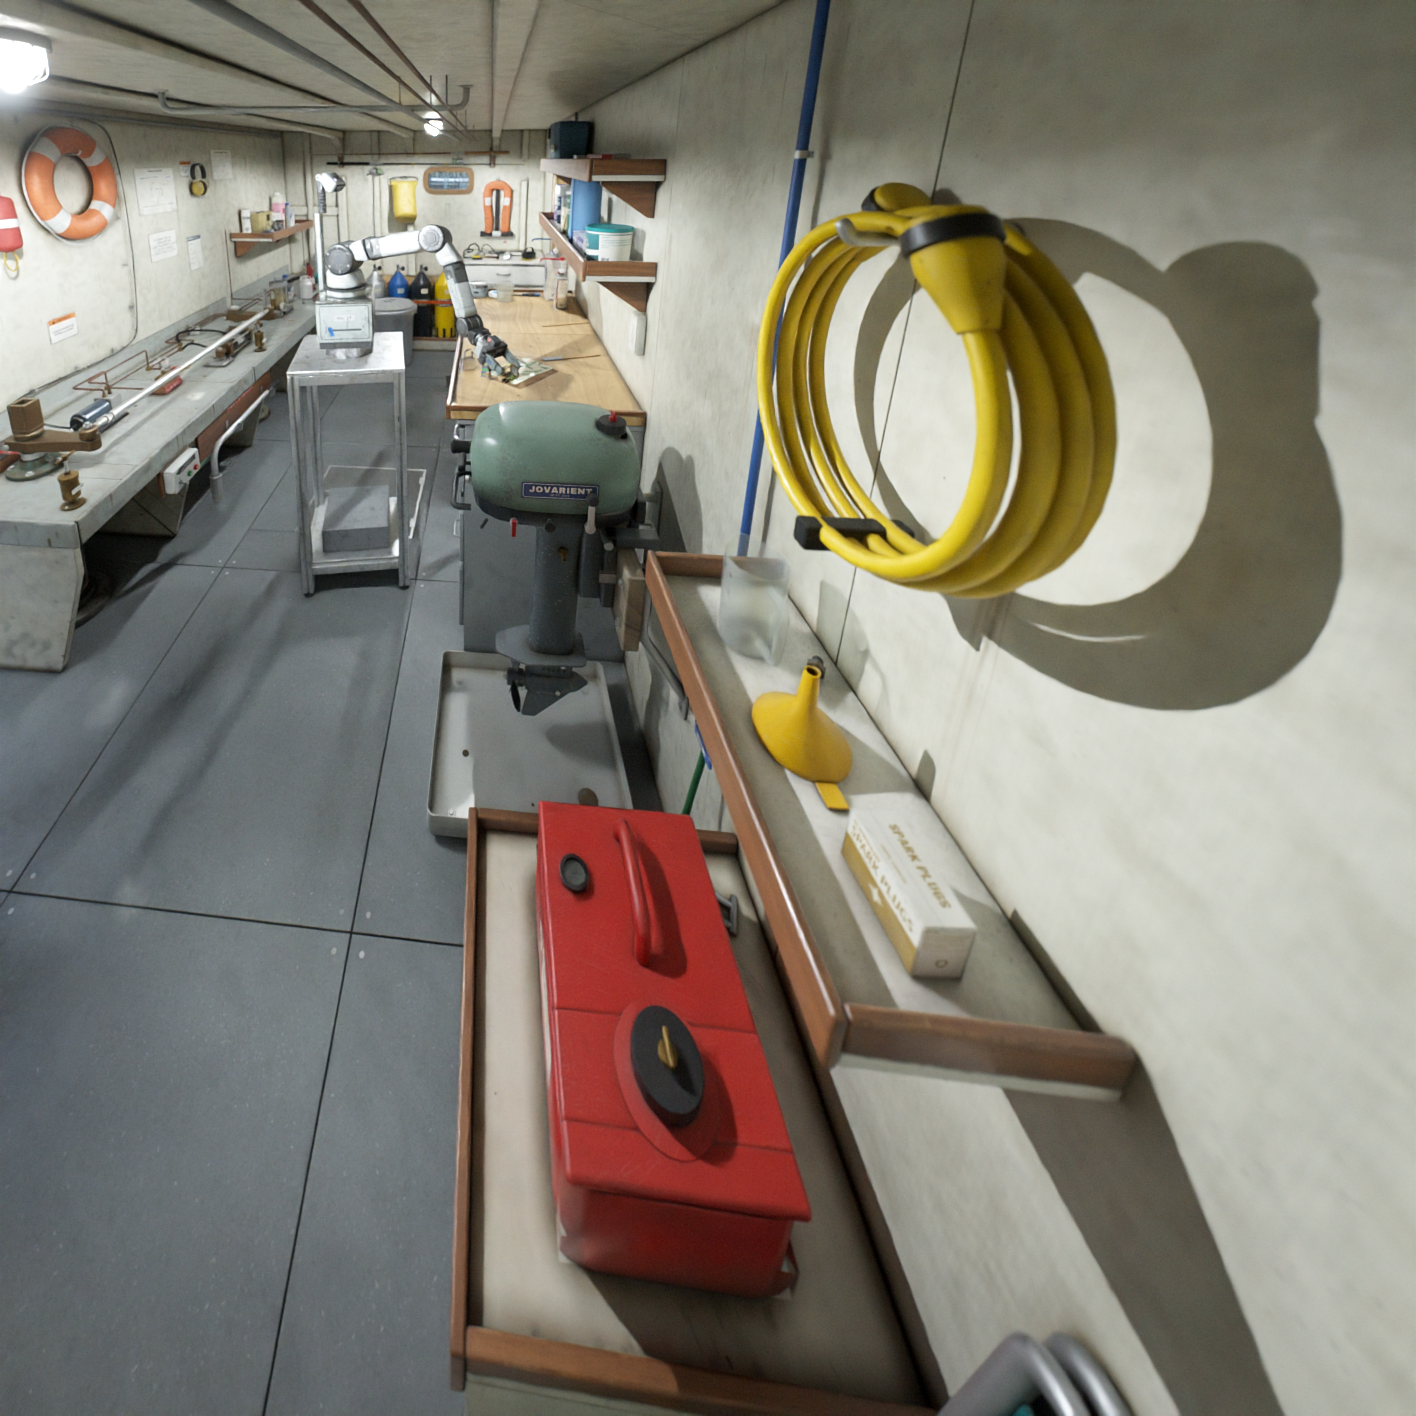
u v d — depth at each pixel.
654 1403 0.556
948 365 0.561
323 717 1.662
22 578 1.722
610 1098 0.643
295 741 1.594
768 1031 0.799
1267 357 0.331
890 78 0.649
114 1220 0.875
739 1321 0.600
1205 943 0.355
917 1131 0.583
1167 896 0.375
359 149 4.896
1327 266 0.308
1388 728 0.285
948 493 0.558
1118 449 0.408
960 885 0.508
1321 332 0.310
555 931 0.783
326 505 2.441
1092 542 0.425
